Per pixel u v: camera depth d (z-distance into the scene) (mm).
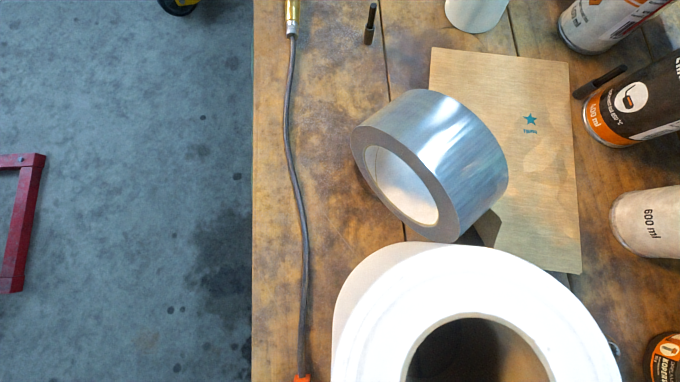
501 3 273
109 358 996
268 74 294
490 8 276
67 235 1090
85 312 1029
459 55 297
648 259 253
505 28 306
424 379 227
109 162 1154
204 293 1044
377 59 298
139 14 1311
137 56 1262
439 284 149
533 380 151
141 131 1184
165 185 1133
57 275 1057
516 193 265
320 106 286
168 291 1045
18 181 1096
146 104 1211
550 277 150
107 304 1035
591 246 256
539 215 260
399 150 167
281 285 248
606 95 260
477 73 292
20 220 1063
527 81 290
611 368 141
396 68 295
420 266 151
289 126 281
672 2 233
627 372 233
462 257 152
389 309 146
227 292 1044
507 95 287
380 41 303
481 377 195
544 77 291
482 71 293
